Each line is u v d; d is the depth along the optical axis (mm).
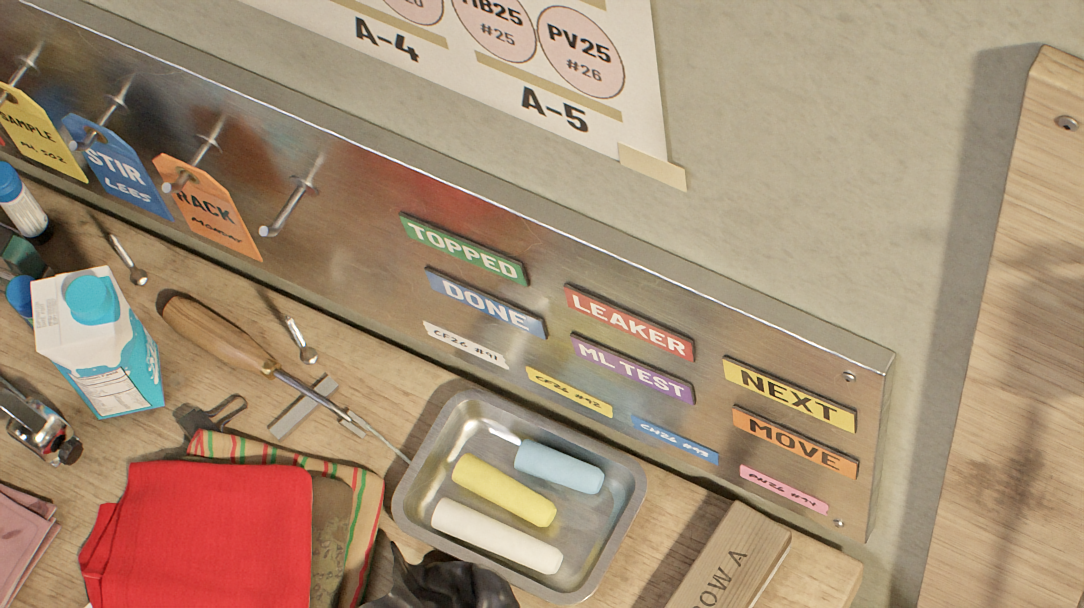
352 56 1101
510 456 1480
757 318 1135
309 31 1096
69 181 1491
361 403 1495
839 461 1273
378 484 1461
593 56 968
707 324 1174
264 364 1481
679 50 931
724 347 1195
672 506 1472
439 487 1473
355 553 1445
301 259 1408
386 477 1478
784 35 876
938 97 865
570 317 1267
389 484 1476
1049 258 913
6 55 1299
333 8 1048
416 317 1408
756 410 1266
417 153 1165
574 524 1465
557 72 1001
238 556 1431
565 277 1209
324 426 1489
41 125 1314
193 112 1239
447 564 1432
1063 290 935
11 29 1250
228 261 1553
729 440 1341
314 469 1465
